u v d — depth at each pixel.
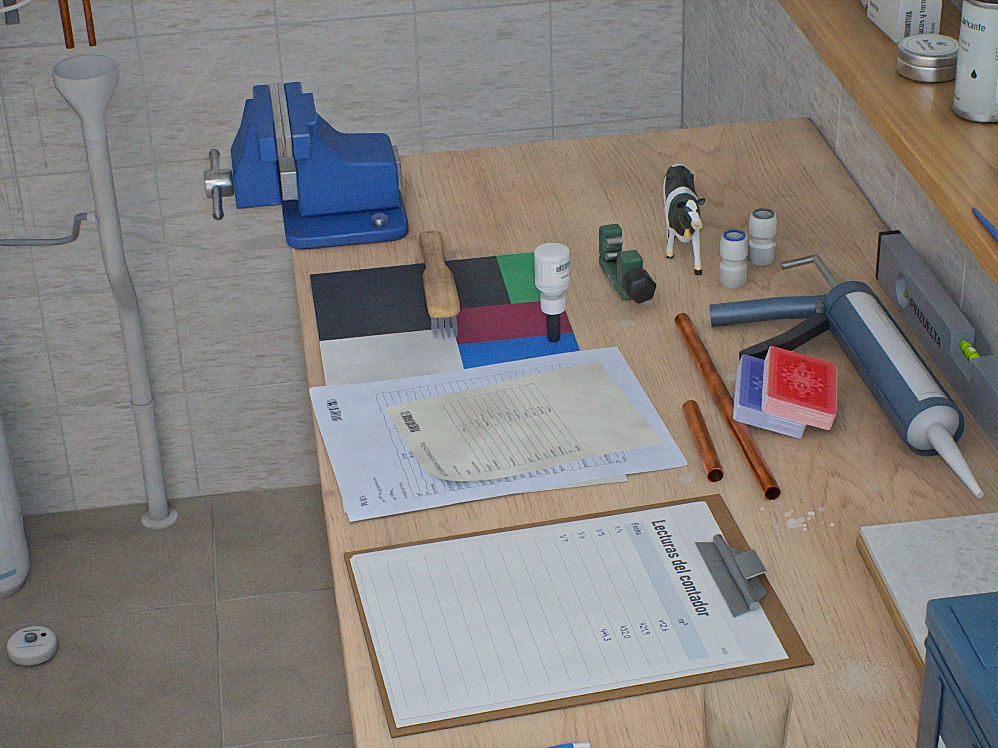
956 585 1.509
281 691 2.810
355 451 1.729
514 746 1.402
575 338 1.884
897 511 1.629
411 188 2.181
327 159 2.063
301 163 2.061
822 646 1.484
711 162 2.211
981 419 1.725
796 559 1.578
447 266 2.018
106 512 3.206
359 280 1.999
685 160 2.218
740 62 2.617
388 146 2.111
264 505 3.207
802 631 1.500
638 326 1.904
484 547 1.599
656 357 1.853
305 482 3.250
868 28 1.765
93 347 3.064
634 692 1.442
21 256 2.967
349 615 1.536
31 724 2.768
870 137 2.098
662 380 1.818
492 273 2.002
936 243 1.927
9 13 2.573
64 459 3.160
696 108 2.905
